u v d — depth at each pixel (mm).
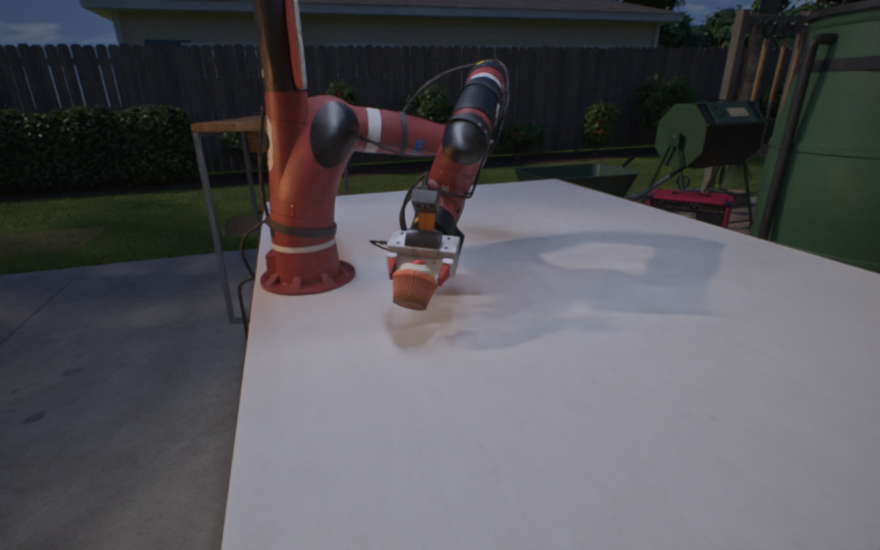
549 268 1067
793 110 1289
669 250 1168
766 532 424
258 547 421
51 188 5963
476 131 841
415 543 421
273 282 981
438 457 520
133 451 1530
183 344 2192
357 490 479
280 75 857
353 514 452
